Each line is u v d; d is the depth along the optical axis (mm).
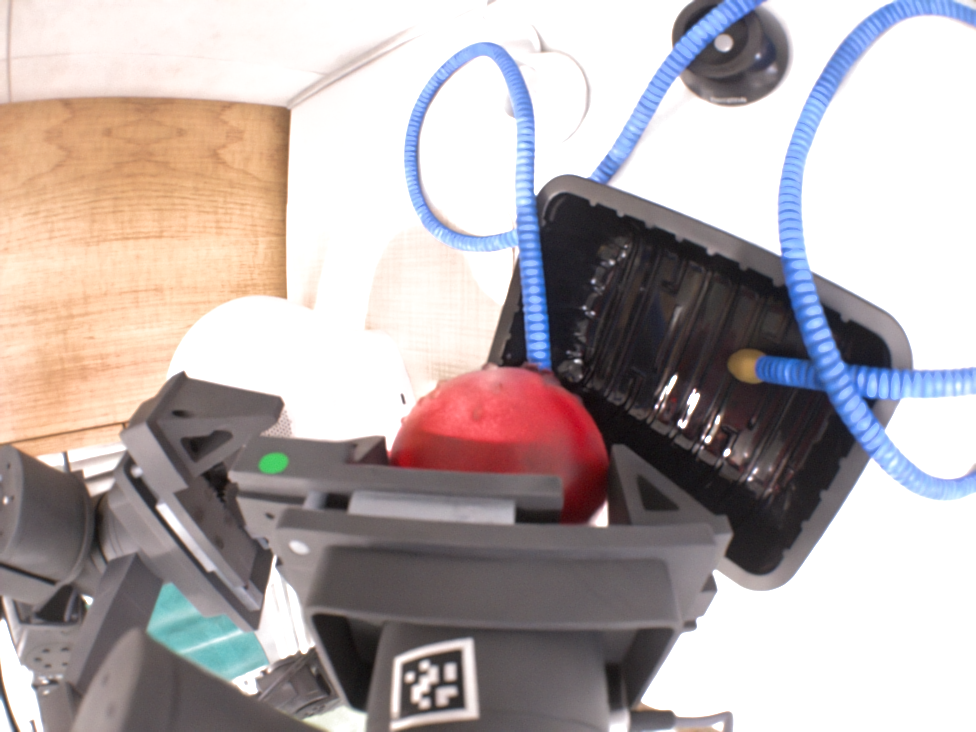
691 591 126
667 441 283
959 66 143
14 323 363
